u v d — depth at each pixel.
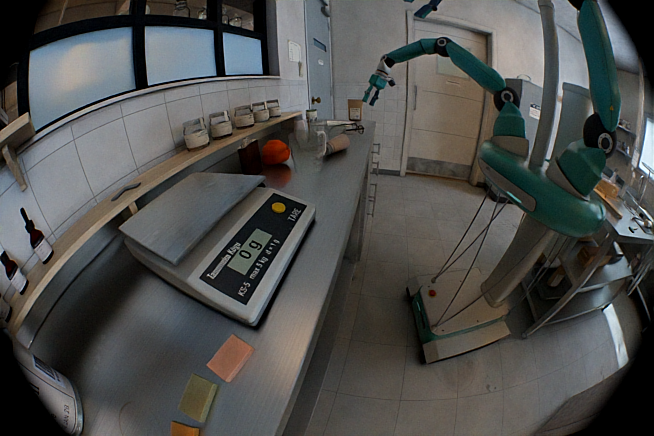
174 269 0.194
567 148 0.228
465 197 2.007
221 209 0.259
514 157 0.403
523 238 0.557
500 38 1.140
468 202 1.915
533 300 0.670
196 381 0.116
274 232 0.281
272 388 0.132
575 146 0.201
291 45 1.046
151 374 0.110
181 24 0.388
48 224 0.124
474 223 1.602
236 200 0.280
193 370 0.133
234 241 0.248
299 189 0.463
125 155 0.332
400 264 1.301
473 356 0.660
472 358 0.652
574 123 0.254
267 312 0.209
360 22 1.601
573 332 0.409
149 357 0.127
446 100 1.928
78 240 0.155
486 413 0.353
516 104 0.410
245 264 0.226
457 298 0.794
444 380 0.600
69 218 0.185
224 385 0.127
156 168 0.397
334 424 0.498
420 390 0.589
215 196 0.293
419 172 2.529
